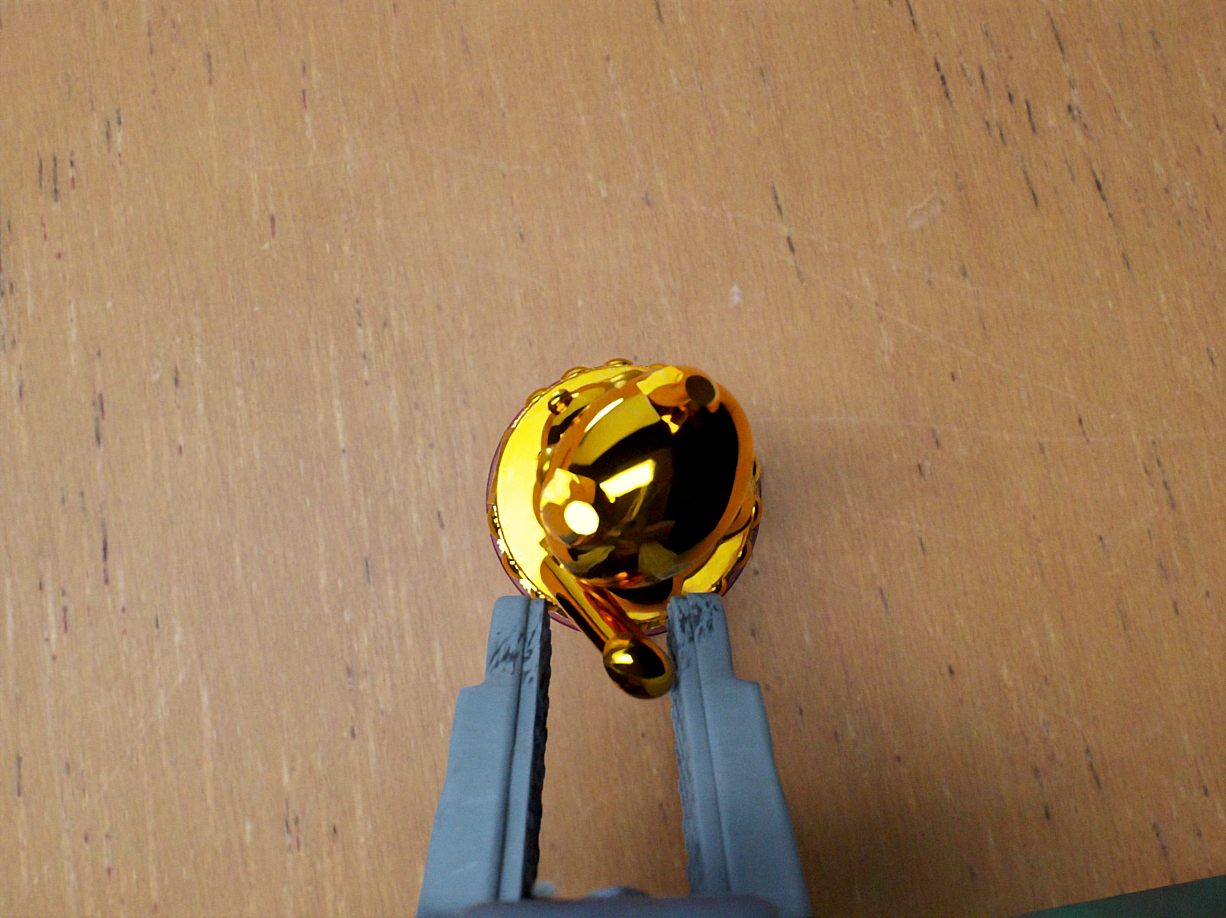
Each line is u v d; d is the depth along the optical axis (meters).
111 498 0.239
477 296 0.248
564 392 0.158
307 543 0.238
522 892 0.117
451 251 0.250
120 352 0.244
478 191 0.253
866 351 0.248
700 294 0.250
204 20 0.258
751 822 0.124
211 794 0.229
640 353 0.247
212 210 0.250
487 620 0.236
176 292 0.247
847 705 0.235
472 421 0.243
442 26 0.259
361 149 0.254
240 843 0.227
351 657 0.234
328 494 0.240
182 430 0.241
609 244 0.251
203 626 0.234
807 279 0.251
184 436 0.241
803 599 0.238
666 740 0.233
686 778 0.136
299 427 0.242
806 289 0.250
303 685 0.233
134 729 0.231
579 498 0.131
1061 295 0.252
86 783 0.228
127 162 0.252
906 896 0.229
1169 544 0.242
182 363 0.244
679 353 0.247
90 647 0.233
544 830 0.229
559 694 0.234
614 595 0.191
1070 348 0.250
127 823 0.227
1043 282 0.252
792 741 0.233
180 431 0.241
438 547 0.238
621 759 0.232
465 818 0.124
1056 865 0.230
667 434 0.139
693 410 0.134
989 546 0.241
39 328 0.245
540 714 0.150
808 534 0.241
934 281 0.251
